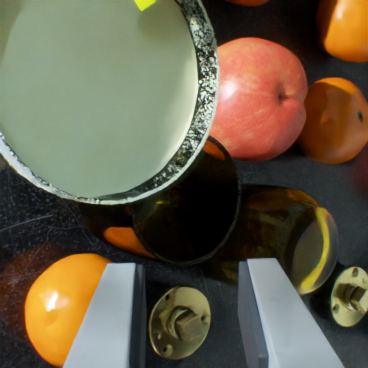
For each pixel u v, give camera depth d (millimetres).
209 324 448
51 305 345
